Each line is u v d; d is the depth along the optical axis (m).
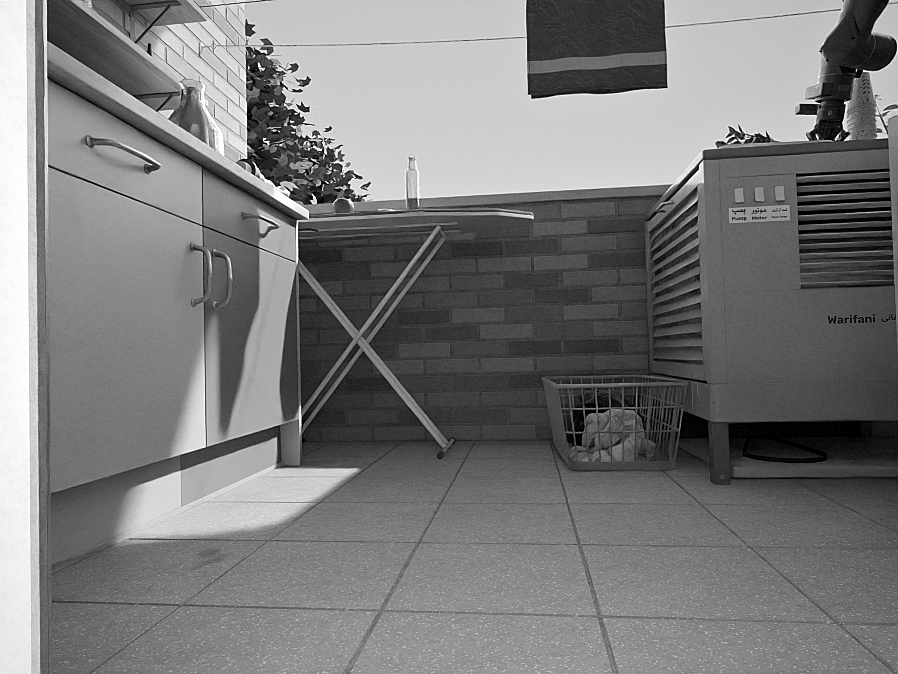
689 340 1.789
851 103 1.902
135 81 1.855
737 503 1.359
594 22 1.953
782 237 1.543
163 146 1.264
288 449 1.979
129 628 0.800
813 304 1.531
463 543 1.127
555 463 1.910
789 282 1.539
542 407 2.395
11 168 0.544
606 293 2.371
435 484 1.636
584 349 2.377
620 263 2.367
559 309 2.392
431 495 1.510
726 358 1.553
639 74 1.928
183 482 1.416
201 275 1.399
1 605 0.521
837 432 2.261
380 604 0.857
